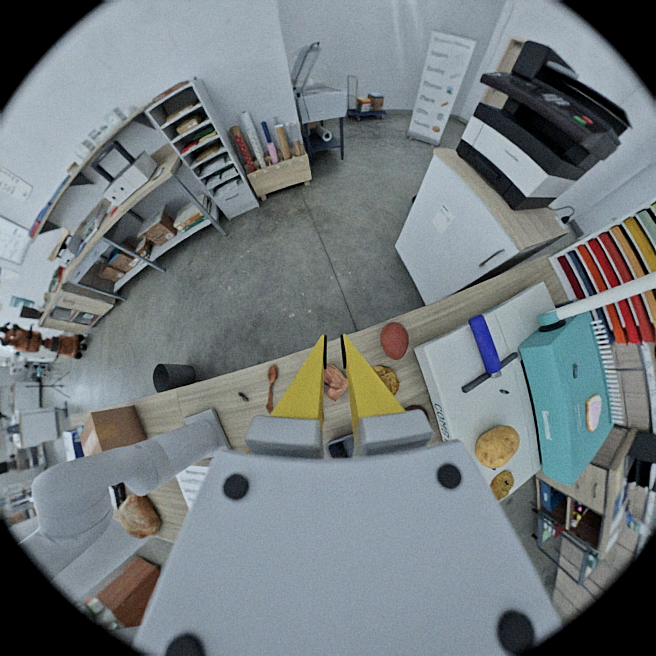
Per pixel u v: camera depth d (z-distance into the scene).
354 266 1.394
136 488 0.105
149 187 0.726
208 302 1.417
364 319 1.281
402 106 2.222
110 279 1.306
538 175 0.247
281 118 1.038
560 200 1.208
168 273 1.574
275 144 1.280
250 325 1.330
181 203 1.404
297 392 0.067
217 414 0.336
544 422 0.185
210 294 1.436
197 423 0.295
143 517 0.192
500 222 0.415
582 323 0.178
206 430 0.293
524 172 0.284
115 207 0.774
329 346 0.362
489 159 0.371
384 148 1.893
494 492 0.183
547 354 0.186
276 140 1.241
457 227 0.639
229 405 0.341
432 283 1.019
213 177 1.182
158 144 0.745
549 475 0.146
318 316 1.310
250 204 1.618
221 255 1.541
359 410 0.056
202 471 0.294
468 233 0.592
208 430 0.297
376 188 1.634
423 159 1.797
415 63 1.306
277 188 1.602
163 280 1.557
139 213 1.177
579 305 0.161
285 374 0.353
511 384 0.250
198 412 0.338
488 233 0.492
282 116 1.022
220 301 1.407
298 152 1.301
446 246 0.766
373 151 1.871
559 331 0.190
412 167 1.739
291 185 1.735
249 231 1.587
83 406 1.196
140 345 1.372
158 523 0.219
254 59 0.495
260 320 1.334
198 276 1.506
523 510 0.639
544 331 0.232
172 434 0.220
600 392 0.132
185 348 1.321
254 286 1.414
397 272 1.358
